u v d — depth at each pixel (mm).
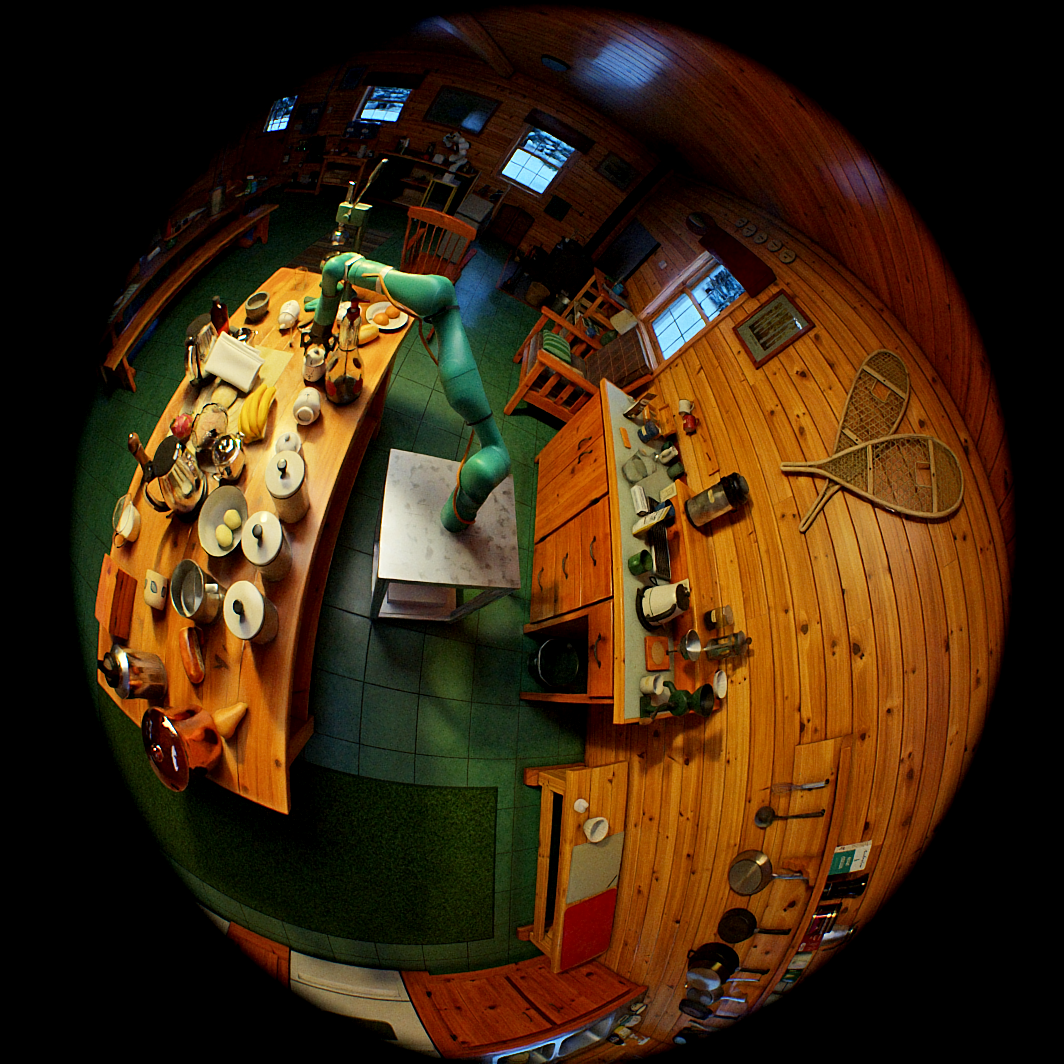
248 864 437
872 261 388
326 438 789
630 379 2212
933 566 410
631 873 1170
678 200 2273
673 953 606
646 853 1172
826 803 536
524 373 2327
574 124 1946
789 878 455
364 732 1254
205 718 325
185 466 365
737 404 1517
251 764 390
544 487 2175
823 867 307
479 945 913
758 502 1312
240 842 489
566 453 2012
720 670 1177
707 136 790
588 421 1865
